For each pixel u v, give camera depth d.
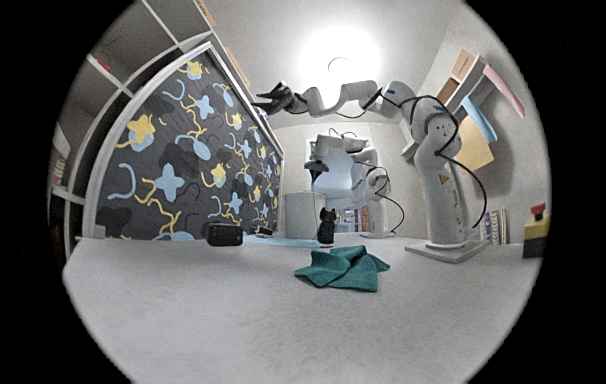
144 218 0.157
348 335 0.052
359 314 0.075
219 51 0.347
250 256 0.274
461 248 0.100
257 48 0.633
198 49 0.172
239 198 0.615
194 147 0.328
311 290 0.135
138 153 0.135
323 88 1.132
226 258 0.227
